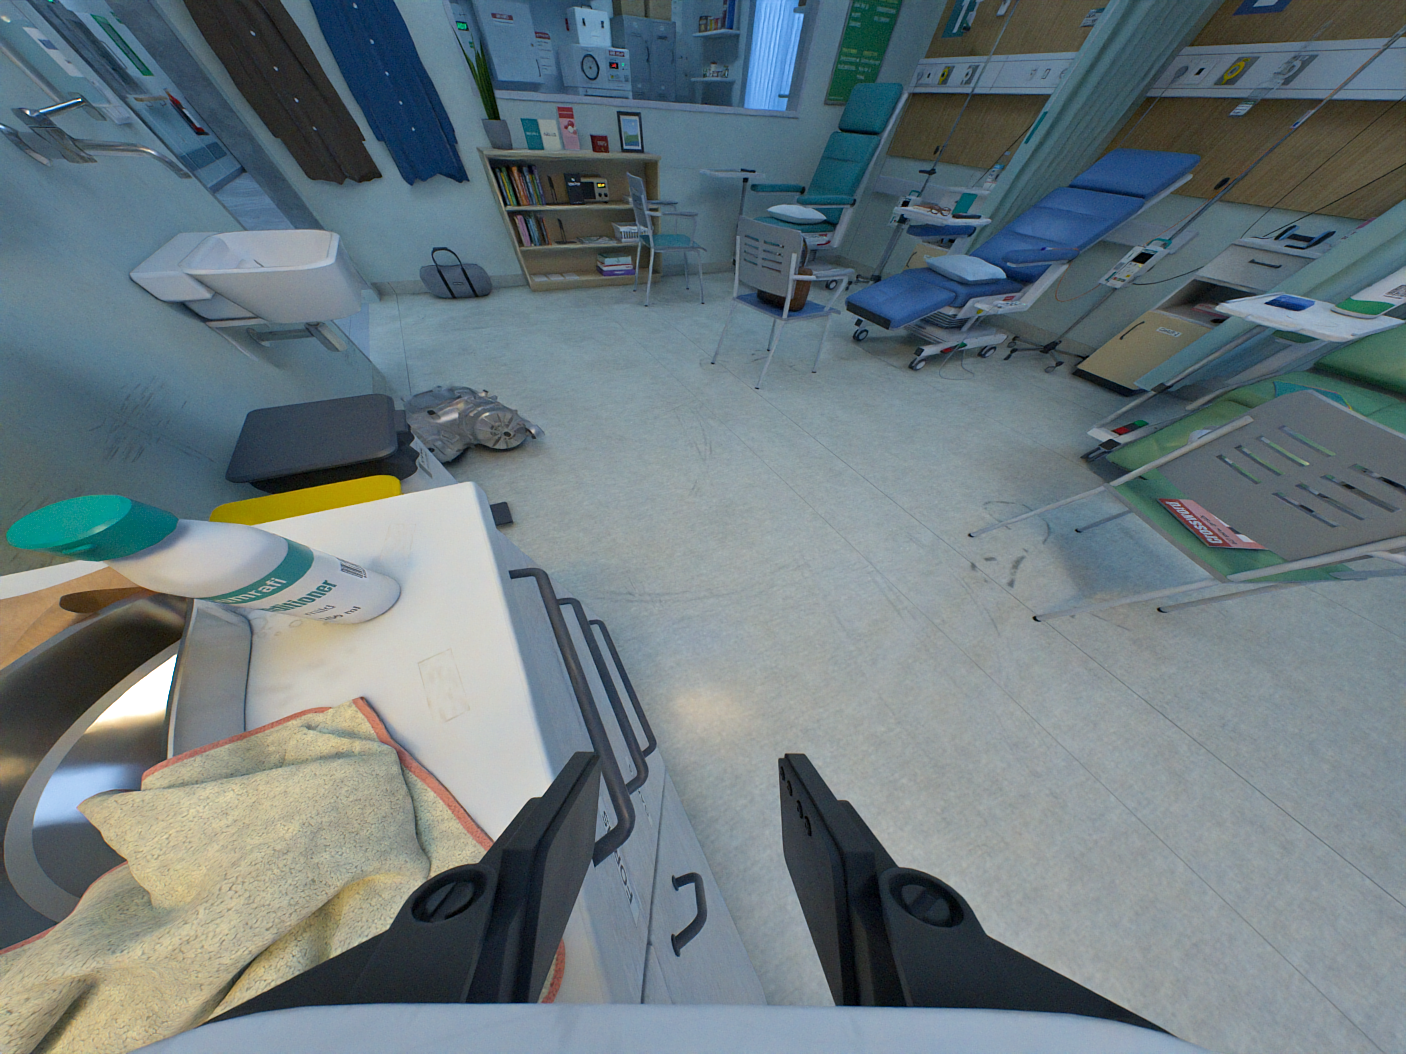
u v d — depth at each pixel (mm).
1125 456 1515
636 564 1256
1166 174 1749
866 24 2395
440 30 1867
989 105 2410
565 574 1217
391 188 2292
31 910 155
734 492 1515
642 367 2194
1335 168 1593
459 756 202
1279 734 990
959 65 2410
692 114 2484
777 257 1523
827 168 2728
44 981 106
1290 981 697
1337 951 726
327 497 667
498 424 1424
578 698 286
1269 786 908
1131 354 2104
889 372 2303
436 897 51
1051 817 847
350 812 159
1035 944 713
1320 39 1510
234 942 120
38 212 666
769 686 1010
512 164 2383
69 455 538
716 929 488
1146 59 1759
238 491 778
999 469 1701
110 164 882
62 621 199
